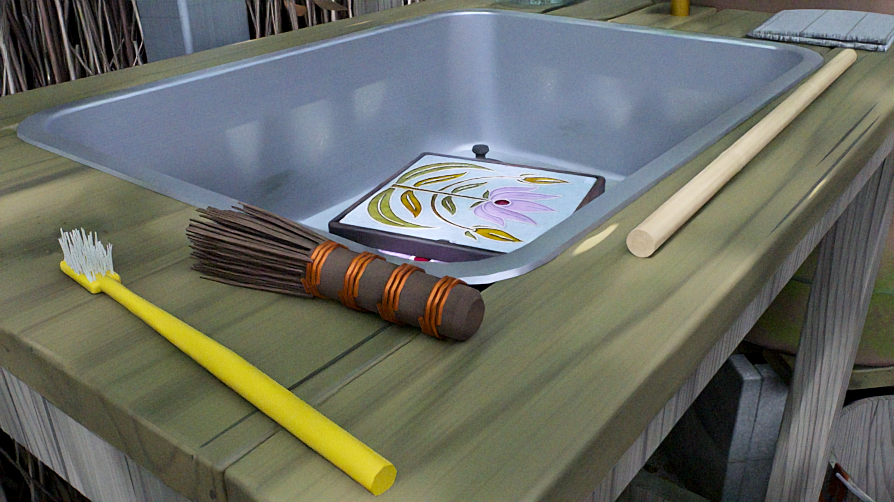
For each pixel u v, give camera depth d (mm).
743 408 1057
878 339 963
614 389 243
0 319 284
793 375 848
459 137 845
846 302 784
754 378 1037
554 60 769
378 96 736
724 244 330
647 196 376
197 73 585
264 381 233
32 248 335
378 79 731
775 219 351
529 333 271
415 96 778
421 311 263
